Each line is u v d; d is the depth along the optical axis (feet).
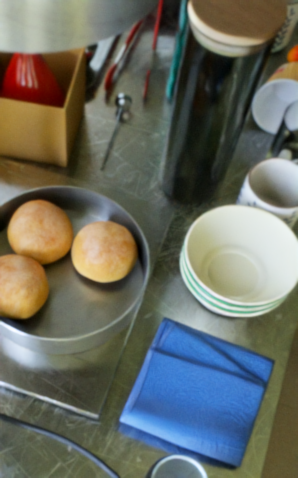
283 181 2.532
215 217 2.351
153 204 2.598
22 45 1.060
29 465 2.163
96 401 2.205
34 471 2.155
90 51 3.034
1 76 2.834
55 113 2.452
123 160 2.783
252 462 2.189
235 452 2.091
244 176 2.761
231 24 1.864
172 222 2.639
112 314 2.358
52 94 2.576
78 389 2.224
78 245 2.330
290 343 2.400
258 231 2.385
